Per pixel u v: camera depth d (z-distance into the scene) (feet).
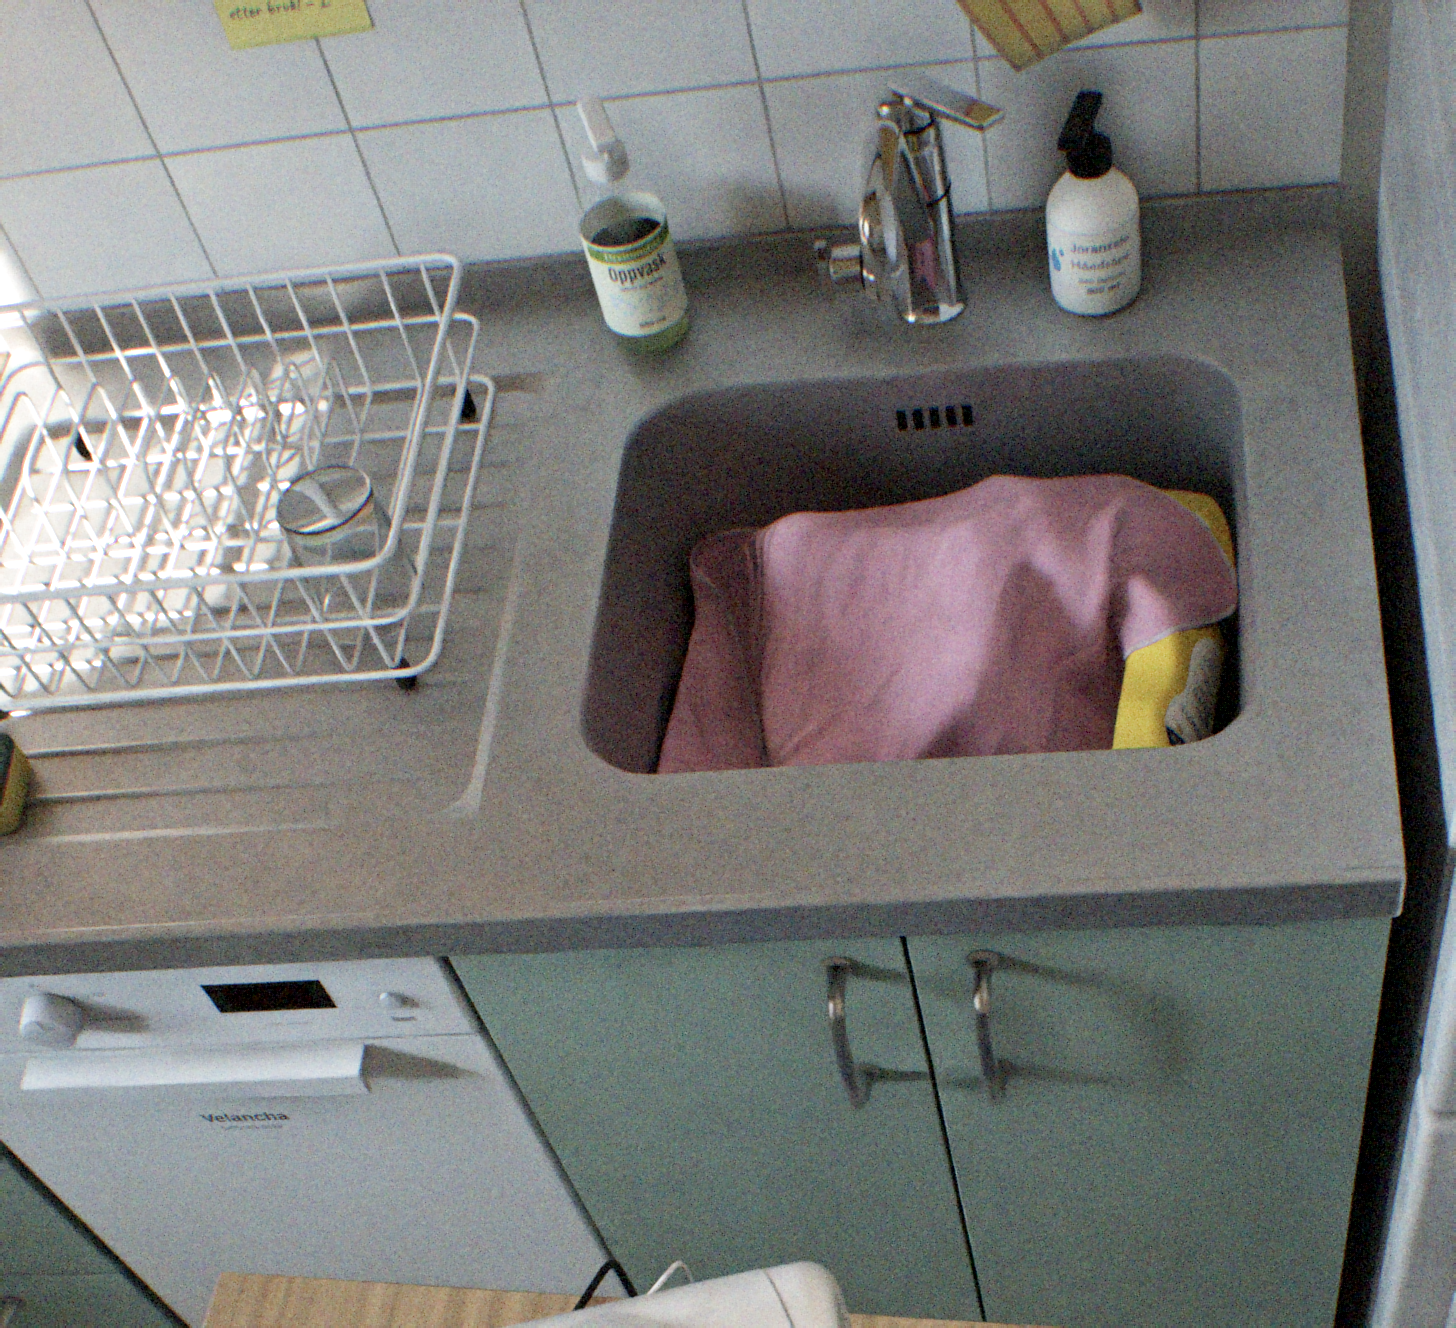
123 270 5.019
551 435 4.757
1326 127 4.517
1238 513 4.499
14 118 4.645
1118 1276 5.460
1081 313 4.672
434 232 4.889
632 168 4.710
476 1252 5.575
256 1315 3.577
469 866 4.154
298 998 4.454
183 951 4.220
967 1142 4.866
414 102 4.579
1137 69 4.421
